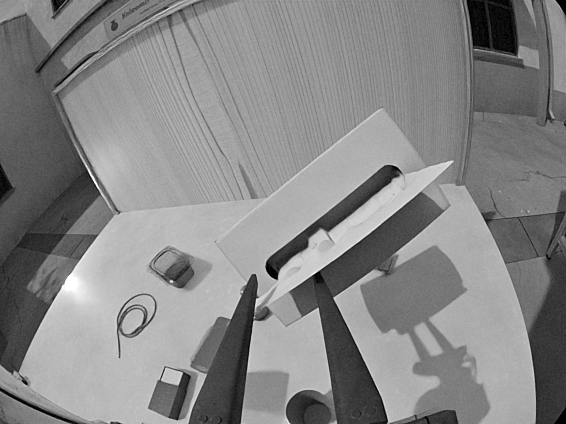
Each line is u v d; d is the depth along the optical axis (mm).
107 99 852
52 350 608
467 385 328
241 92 777
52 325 713
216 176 1018
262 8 585
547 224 1137
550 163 1568
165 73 761
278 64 697
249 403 446
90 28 2989
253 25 625
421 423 58
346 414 77
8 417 84
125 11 2797
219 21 626
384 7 512
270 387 469
